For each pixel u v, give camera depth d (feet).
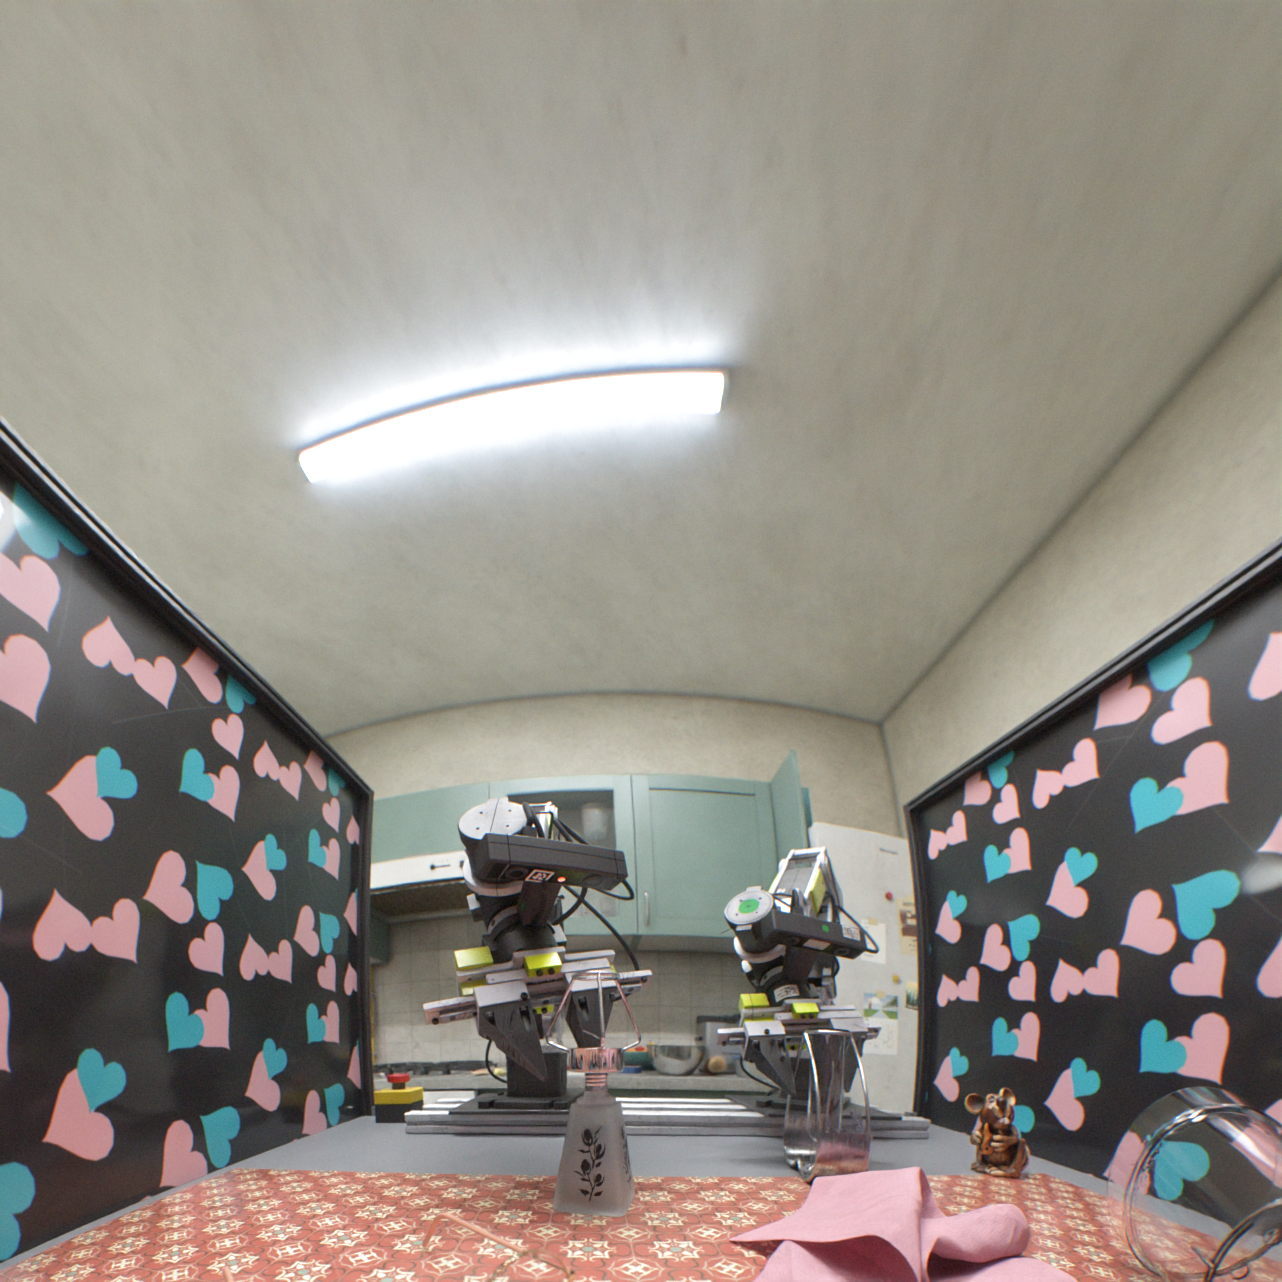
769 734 5.851
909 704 4.459
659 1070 5.748
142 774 0.988
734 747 6.014
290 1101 2.161
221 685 1.167
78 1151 1.012
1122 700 0.636
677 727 6.066
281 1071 2.075
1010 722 2.823
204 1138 1.575
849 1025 1.533
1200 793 0.520
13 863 0.663
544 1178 1.518
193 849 1.321
